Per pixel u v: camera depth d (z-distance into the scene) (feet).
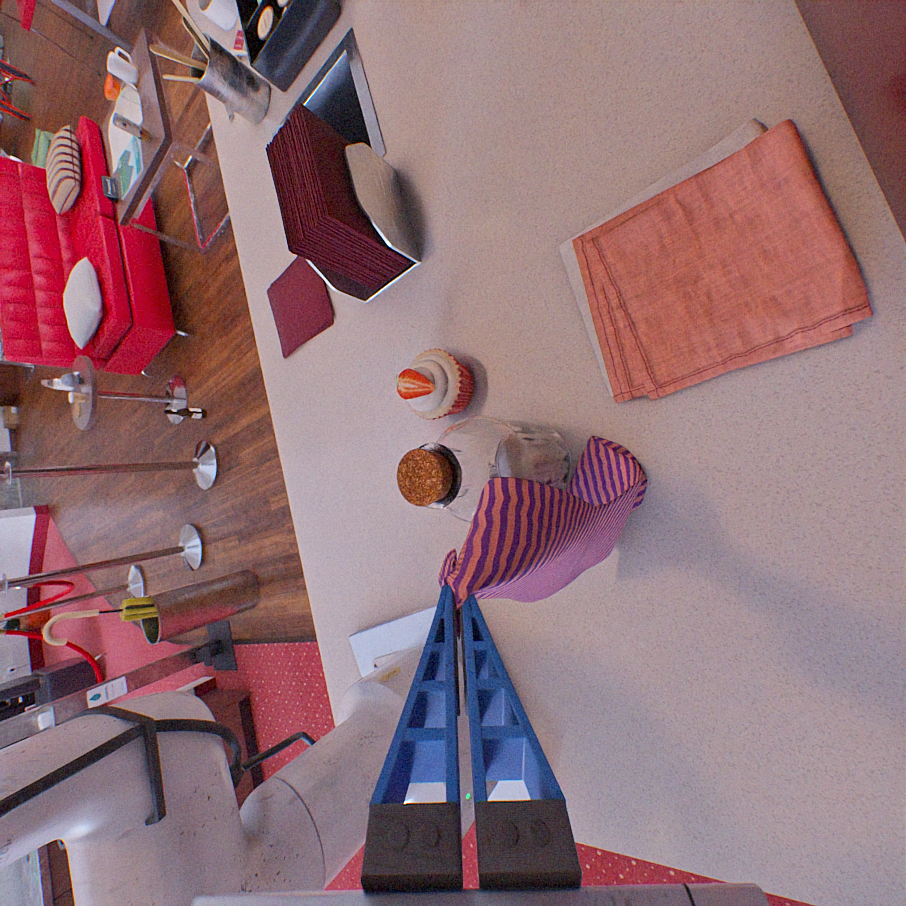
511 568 0.546
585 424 1.119
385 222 1.304
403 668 1.282
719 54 0.919
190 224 8.515
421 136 1.406
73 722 0.704
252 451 7.446
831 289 0.790
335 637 1.768
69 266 8.657
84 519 13.535
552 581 0.822
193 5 2.287
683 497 0.990
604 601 1.107
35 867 5.234
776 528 0.890
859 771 0.828
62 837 0.656
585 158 1.095
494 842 0.279
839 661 0.839
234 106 1.856
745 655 0.930
